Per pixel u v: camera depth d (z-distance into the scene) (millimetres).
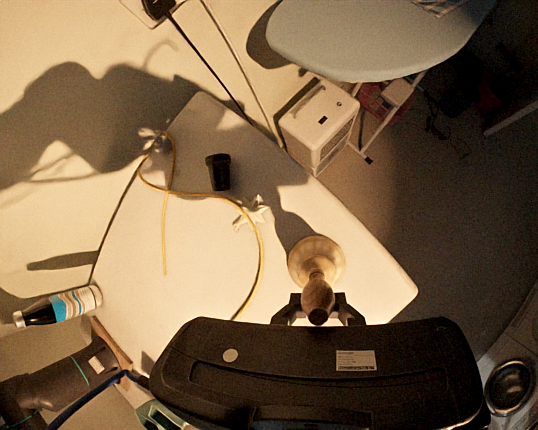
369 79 202
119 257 366
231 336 112
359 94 947
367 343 89
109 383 80
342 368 79
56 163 230
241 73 430
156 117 364
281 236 267
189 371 88
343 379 74
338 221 246
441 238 869
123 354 389
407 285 223
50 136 185
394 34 168
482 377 589
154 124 376
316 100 605
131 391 422
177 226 313
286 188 262
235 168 280
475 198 777
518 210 635
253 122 666
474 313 787
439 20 127
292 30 213
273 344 102
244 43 344
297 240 261
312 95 580
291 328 113
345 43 194
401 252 947
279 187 264
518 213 637
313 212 254
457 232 833
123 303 374
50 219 284
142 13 137
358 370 75
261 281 278
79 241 410
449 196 839
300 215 259
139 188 337
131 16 138
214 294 300
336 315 142
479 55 526
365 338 92
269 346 101
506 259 694
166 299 330
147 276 341
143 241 339
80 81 167
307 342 100
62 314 272
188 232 307
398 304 227
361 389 67
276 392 75
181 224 310
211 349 103
